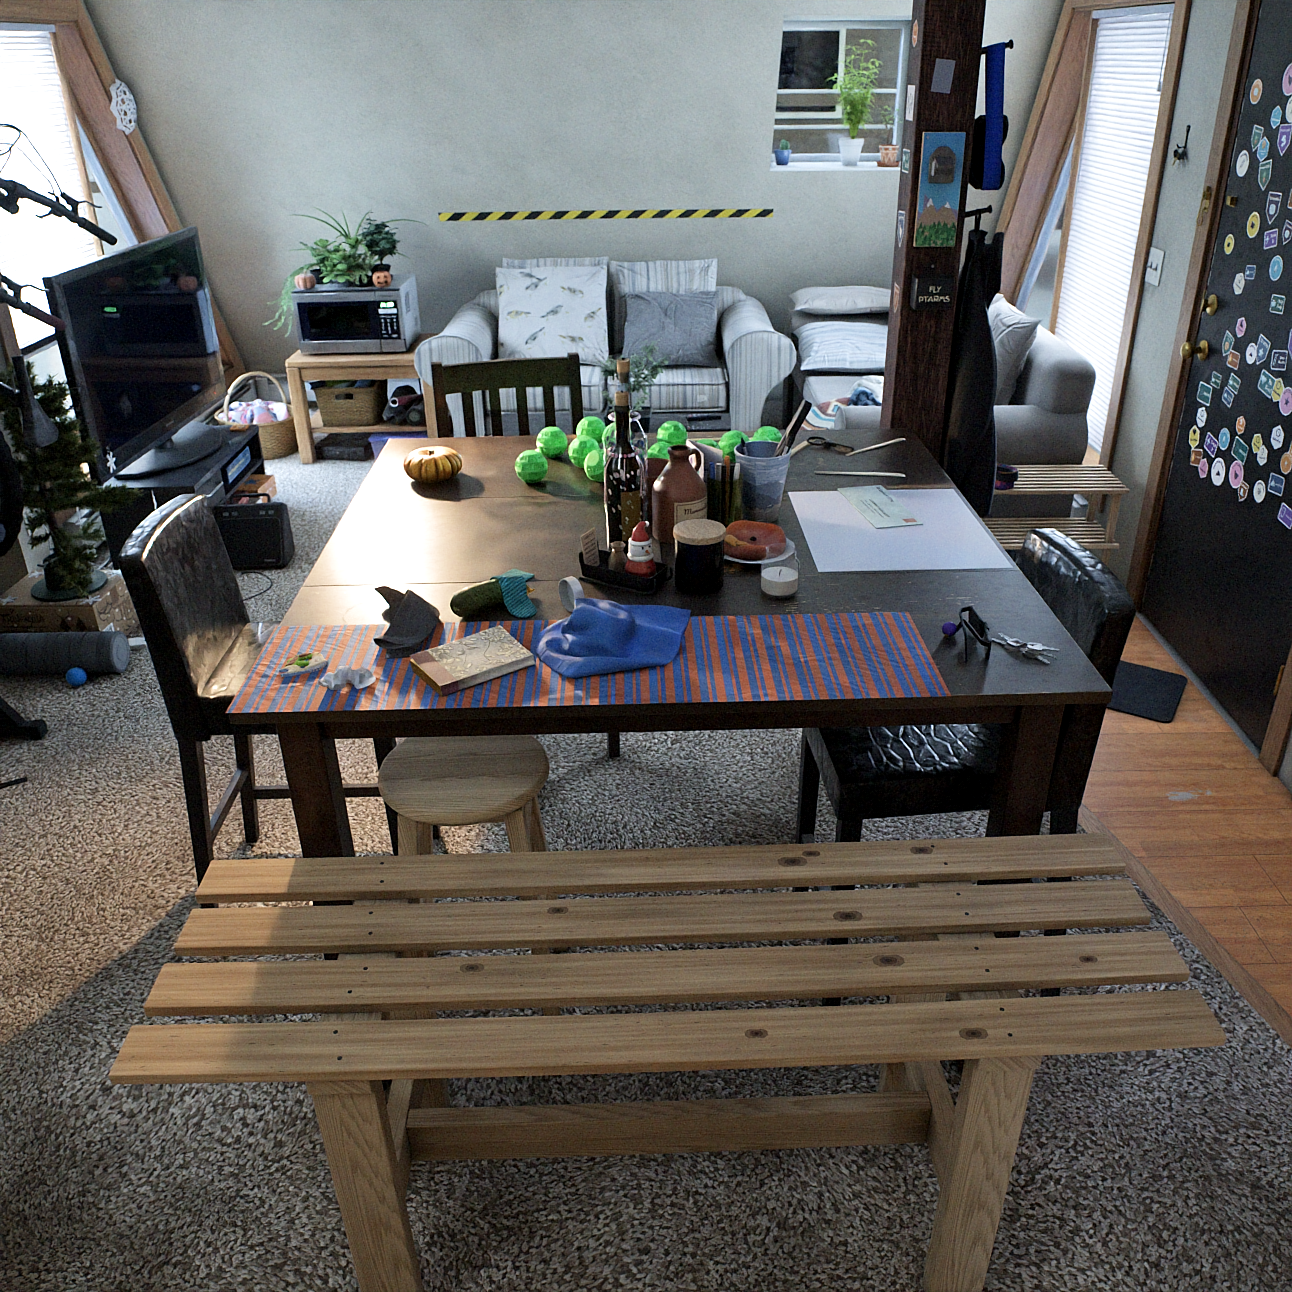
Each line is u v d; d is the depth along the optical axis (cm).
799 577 210.7
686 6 457.1
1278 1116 208.2
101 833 292.3
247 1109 214.2
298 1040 150.2
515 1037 150.3
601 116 501.9
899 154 553.3
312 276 526.1
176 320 461.2
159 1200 196.5
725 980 159.1
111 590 382.6
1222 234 331.6
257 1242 189.4
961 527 231.4
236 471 466.5
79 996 240.7
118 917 263.3
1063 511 419.0
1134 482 398.8
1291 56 290.8
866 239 562.8
